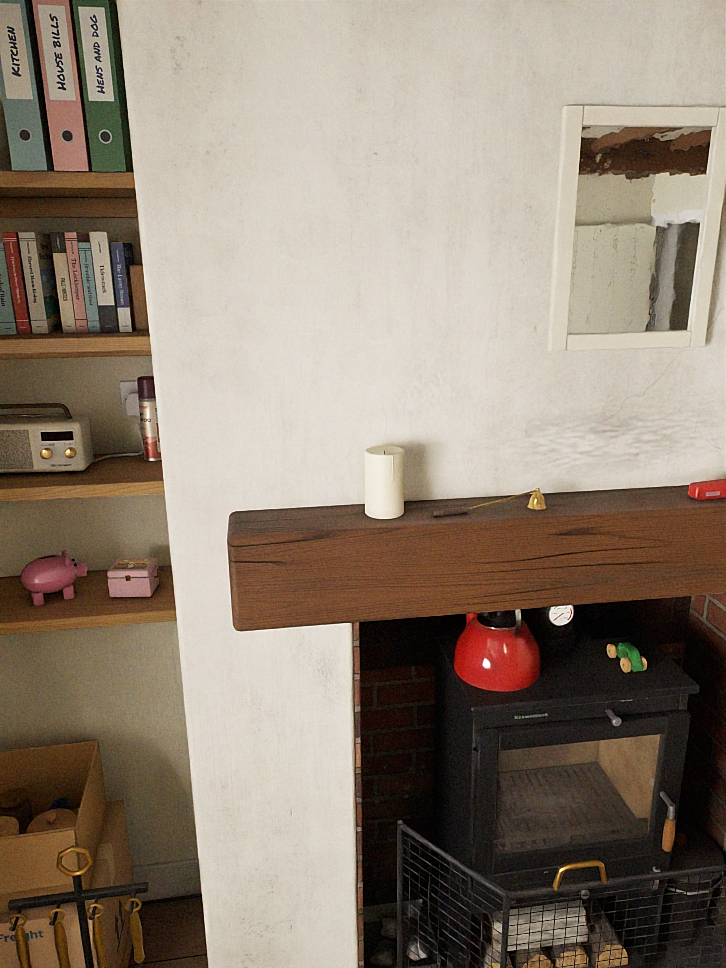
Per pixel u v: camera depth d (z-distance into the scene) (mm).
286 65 1159
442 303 1303
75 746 1908
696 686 1649
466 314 1315
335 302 1275
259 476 1345
